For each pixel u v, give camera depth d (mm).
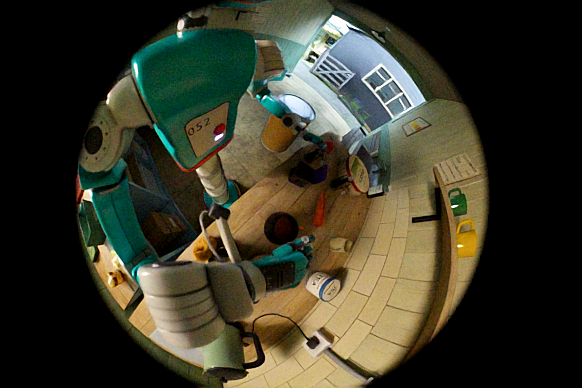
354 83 2371
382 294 242
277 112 355
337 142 679
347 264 501
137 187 375
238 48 62
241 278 74
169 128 91
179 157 169
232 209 369
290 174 467
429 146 435
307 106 1011
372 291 285
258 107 1553
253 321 293
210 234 324
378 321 168
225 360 84
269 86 1777
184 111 90
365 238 543
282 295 369
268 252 388
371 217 622
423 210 320
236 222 366
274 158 1482
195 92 77
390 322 132
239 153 1308
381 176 841
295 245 142
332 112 2458
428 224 258
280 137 1207
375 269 356
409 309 116
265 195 423
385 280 278
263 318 314
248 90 290
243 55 74
